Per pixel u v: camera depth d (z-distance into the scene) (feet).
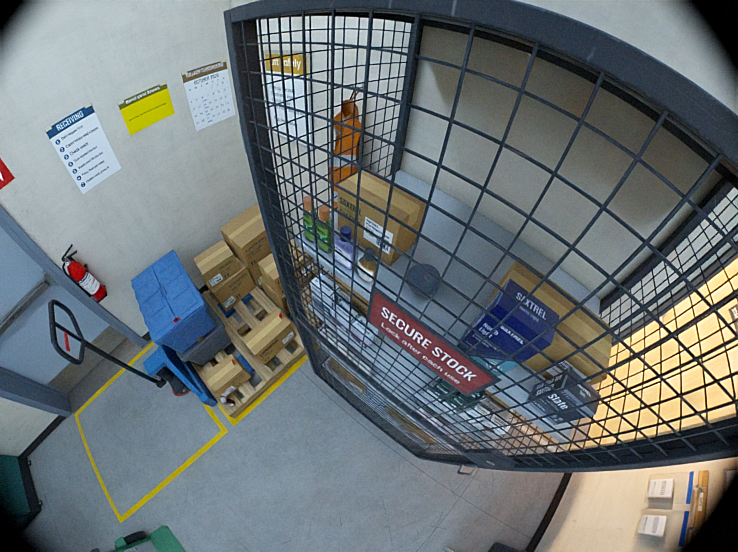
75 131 2.327
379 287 2.185
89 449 3.725
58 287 3.542
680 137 0.847
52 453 3.204
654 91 0.229
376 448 5.034
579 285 2.313
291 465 4.667
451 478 4.552
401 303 2.103
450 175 2.887
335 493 4.344
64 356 2.035
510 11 0.332
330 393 5.791
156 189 4.323
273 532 3.625
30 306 2.975
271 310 6.596
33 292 2.902
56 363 3.911
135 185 3.867
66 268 3.222
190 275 6.363
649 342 3.742
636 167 1.318
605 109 1.273
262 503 4.027
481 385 1.345
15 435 2.460
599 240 1.944
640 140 1.175
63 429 3.759
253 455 4.701
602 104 1.268
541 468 1.416
